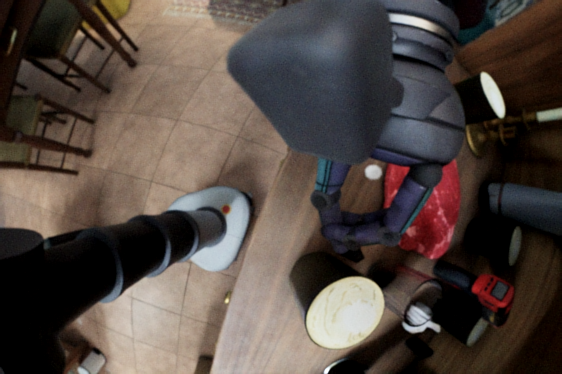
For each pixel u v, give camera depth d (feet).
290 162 0.638
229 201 2.373
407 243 0.816
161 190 2.698
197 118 2.327
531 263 0.648
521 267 0.719
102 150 1.918
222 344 0.878
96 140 1.748
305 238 0.769
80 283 0.369
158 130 2.203
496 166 0.816
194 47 1.472
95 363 3.118
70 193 1.943
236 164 2.871
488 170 0.817
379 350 1.149
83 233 0.471
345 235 0.316
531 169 0.584
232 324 0.847
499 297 0.558
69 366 2.312
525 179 0.654
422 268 0.970
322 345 0.558
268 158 2.947
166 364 4.093
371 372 1.232
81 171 1.881
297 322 0.917
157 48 1.182
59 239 1.513
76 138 1.469
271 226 0.721
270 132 2.752
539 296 0.567
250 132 2.680
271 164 3.002
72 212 2.128
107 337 3.407
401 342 1.178
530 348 0.547
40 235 0.193
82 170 1.884
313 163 0.656
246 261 0.752
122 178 2.348
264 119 2.624
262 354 0.951
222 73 1.995
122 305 3.262
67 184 1.820
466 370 0.912
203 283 3.560
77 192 2.022
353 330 0.564
